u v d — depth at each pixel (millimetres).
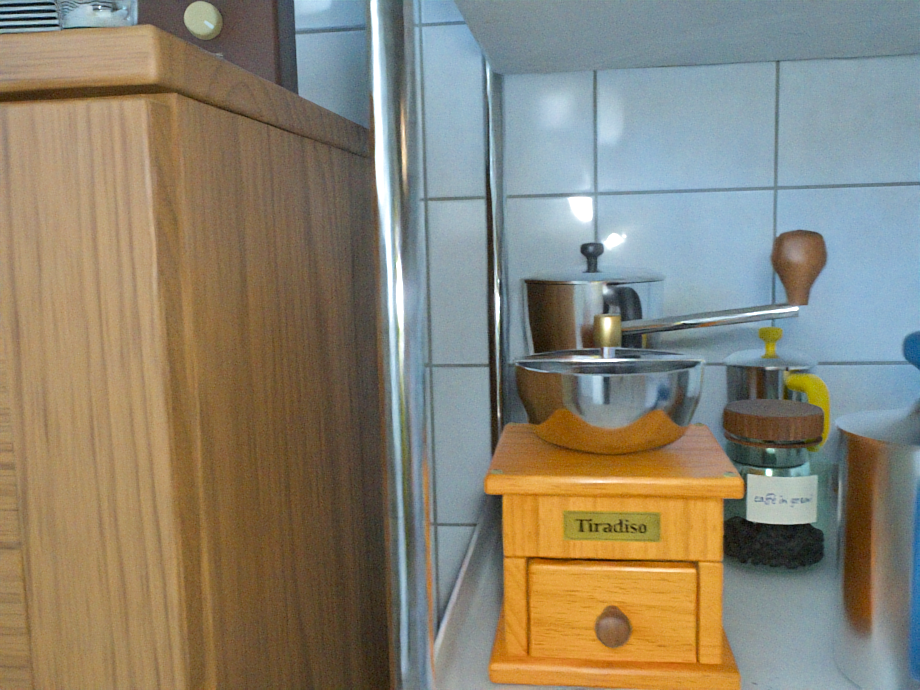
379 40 327
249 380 433
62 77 339
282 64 619
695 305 769
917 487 369
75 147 342
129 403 352
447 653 443
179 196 363
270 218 464
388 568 356
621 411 420
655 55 655
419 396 346
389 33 326
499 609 520
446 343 805
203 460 380
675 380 425
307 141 529
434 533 831
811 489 550
